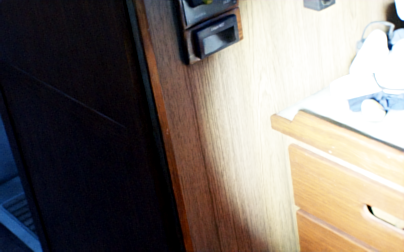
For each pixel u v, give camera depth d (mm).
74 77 1711
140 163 1618
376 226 1597
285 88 1717
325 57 1764
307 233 1800
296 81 1731
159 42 1482
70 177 1978
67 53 1688
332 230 1725
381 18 1838
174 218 1647
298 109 1718
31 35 1802
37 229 2362
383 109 1625
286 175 1801
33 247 2925
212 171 1660
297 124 1639
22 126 2104
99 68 1597
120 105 1590
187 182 1627
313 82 1764
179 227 1646
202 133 1612
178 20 1486
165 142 1551
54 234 2267
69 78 1734
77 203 2015
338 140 1556
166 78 1516
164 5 1464
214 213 1700
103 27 1510
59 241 2258
